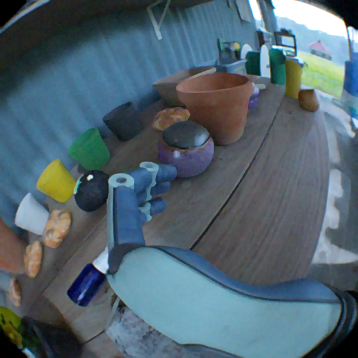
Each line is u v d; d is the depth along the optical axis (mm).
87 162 279
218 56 625
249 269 118
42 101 233
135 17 268
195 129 168
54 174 230
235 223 156
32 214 202
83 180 214
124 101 429
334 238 532
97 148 279
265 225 142
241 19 570
